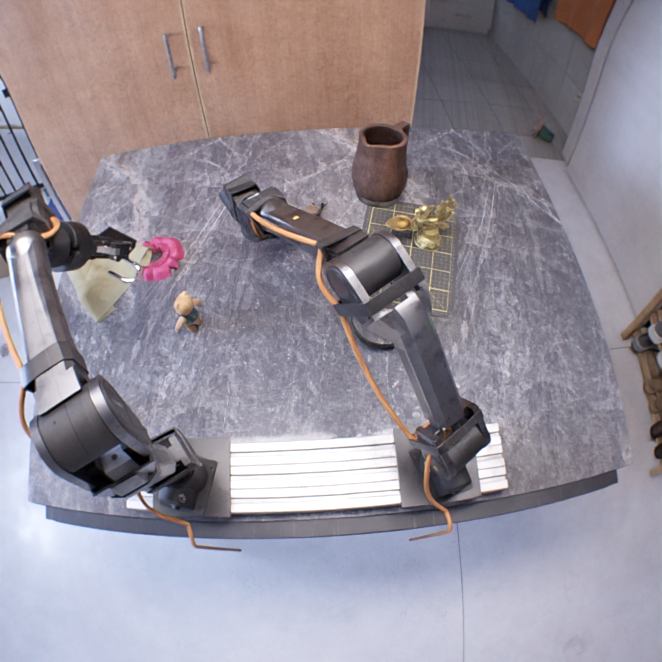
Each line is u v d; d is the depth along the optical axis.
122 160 1.177
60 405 0.329
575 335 0.882
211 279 0.963
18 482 1.473
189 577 1.346
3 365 1.733
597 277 1.905
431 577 1.339
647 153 1.445
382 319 0.500
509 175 1.114
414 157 1.140
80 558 1.346
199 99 1.209
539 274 0.958
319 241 0.540
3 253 0.423
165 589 1.317
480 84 2.691
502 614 1.241
